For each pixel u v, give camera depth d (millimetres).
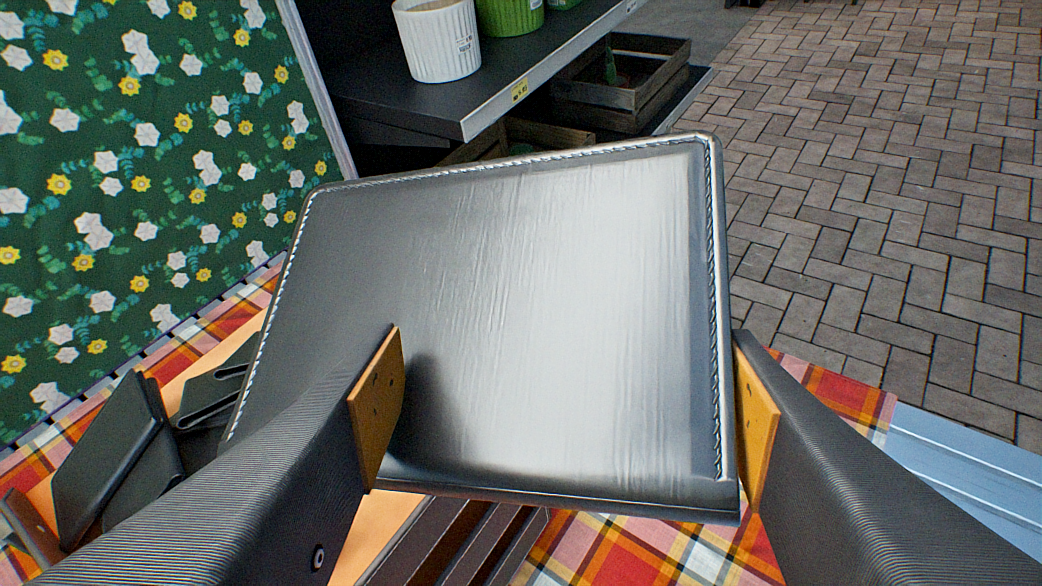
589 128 1699
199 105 788
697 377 96
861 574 59
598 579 526
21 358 716
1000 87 2744
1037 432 1467
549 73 1059
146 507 65
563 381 104
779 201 2310
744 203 2331
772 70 3187
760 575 511
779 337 1800
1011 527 514
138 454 399
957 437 583
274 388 129
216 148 828
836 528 65
